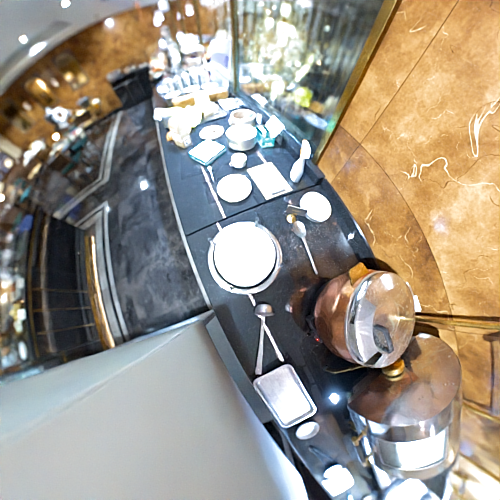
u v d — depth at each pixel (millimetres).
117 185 1790
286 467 321
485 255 141
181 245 1554
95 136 2312
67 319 842
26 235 619
